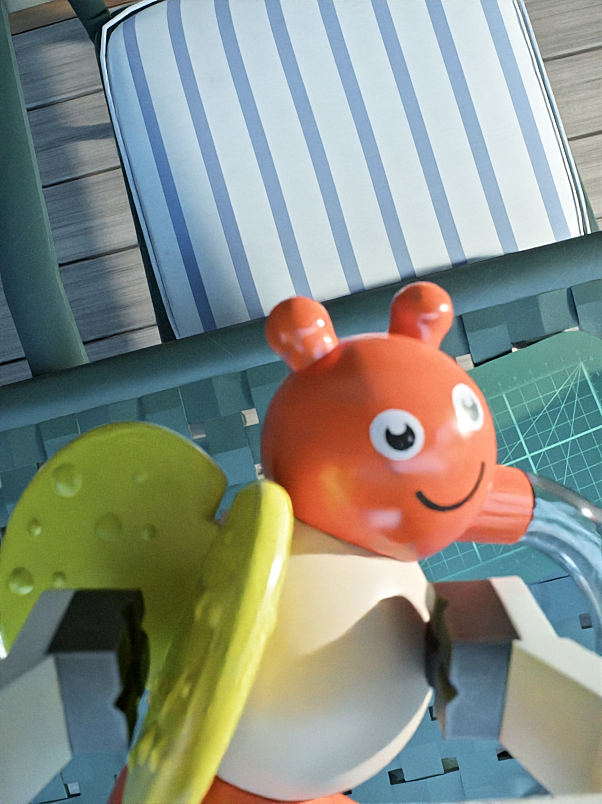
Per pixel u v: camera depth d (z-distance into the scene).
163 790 0.075
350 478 0.100
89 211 1.147
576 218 0.647
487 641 0.087
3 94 0.469
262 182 0.654
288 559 0.101
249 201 0.654
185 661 0.089
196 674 0.078
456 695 0.090
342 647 0.095
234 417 0.403
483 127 0.642
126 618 0.095
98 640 0.087
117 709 0.088
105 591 0.098
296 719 0.094
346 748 0.096
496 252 0.643
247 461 0.402
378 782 0.397
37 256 0.475
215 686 0.074
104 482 0.115
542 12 1.105
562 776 0.083
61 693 0.087
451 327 0.396
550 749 0.084
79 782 0.408
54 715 0.086
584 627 0.394
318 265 0.651
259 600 0.078
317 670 0.094
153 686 0.110
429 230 0.645
